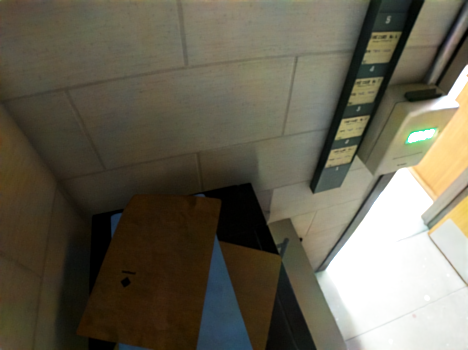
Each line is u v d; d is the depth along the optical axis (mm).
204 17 386
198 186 687
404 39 482
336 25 452
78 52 369
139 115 484
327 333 639
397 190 2070
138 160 565
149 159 572
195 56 430
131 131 505
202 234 519
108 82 418
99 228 524
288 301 444
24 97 391
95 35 359
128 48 388
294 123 613
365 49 471
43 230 444
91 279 456
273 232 828
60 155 494
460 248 1562
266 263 485
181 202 566
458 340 1361
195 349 389
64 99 415
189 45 413
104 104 445
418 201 2002
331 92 571
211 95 497
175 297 440
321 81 541
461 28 524
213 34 410
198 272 469
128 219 536
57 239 486
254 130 595
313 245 1264
